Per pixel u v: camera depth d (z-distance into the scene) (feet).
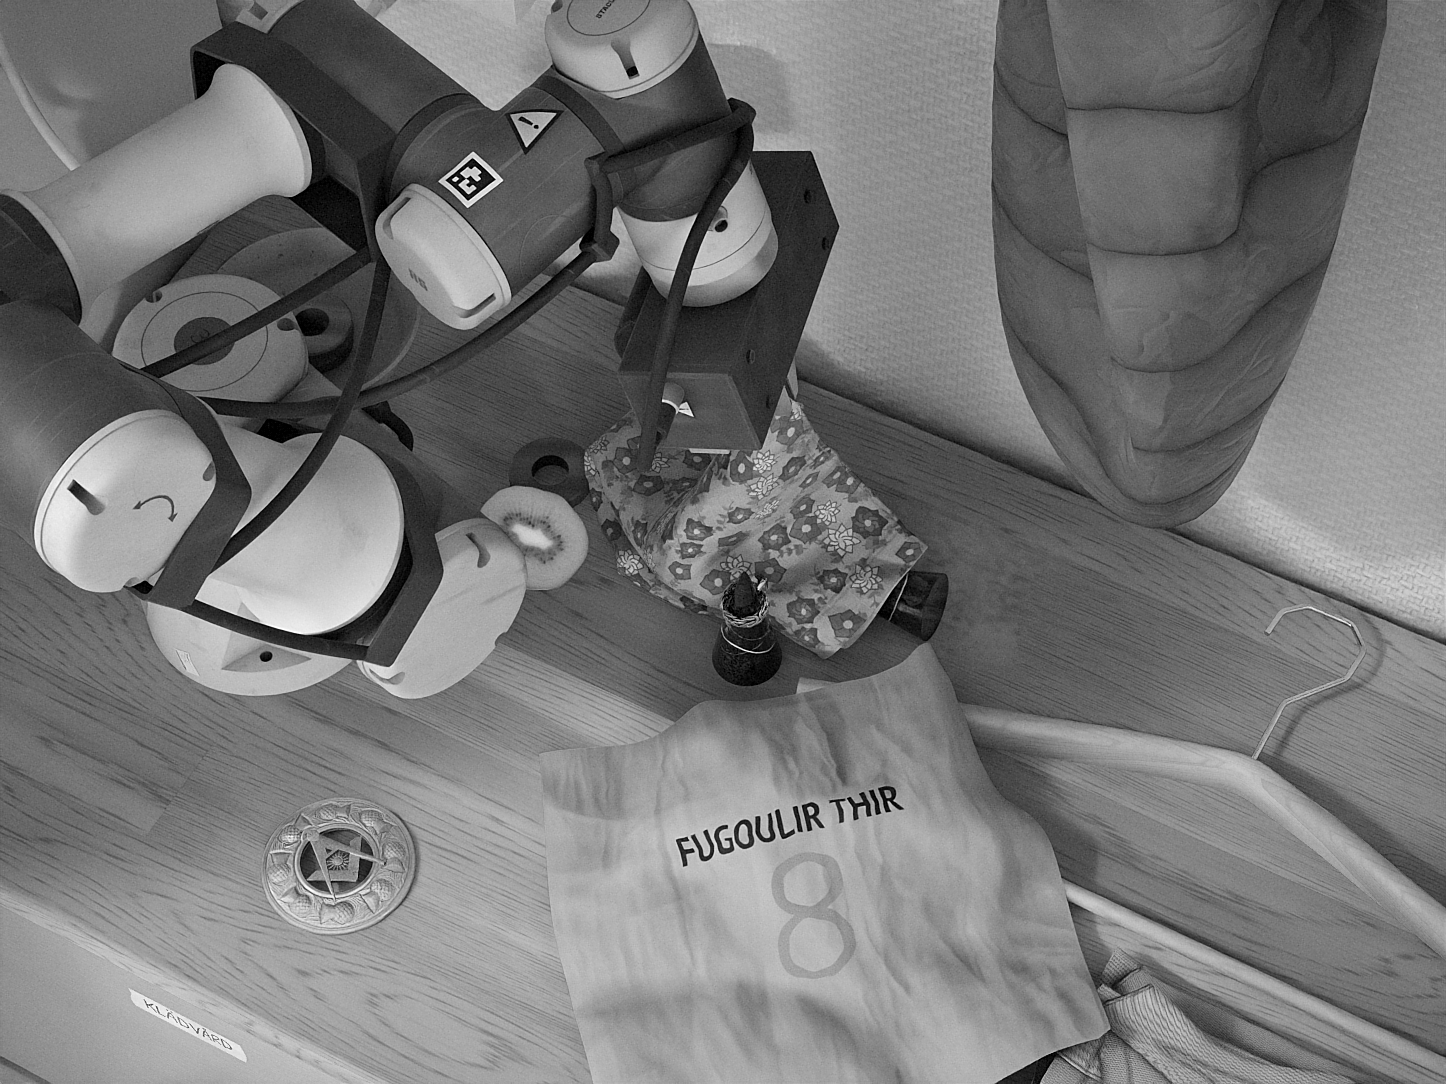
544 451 5.325
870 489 5.114
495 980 4.770
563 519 5.136
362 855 4.875
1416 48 4.196
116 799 4.974
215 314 4.681
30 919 4.919
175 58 5.415
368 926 4.825
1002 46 4.074
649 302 4.543
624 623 5.150
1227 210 3.806
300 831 4.909
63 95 5.133
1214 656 5.085
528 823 4.932
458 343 5.506
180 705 5.076
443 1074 4.680
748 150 4.338
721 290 4.474
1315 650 5.088
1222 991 4.731
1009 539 5.231
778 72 4.916
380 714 5.057
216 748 5.026
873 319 5.290
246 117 4.207
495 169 4.130
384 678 4.520
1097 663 5.083
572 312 5.542
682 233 4.377
